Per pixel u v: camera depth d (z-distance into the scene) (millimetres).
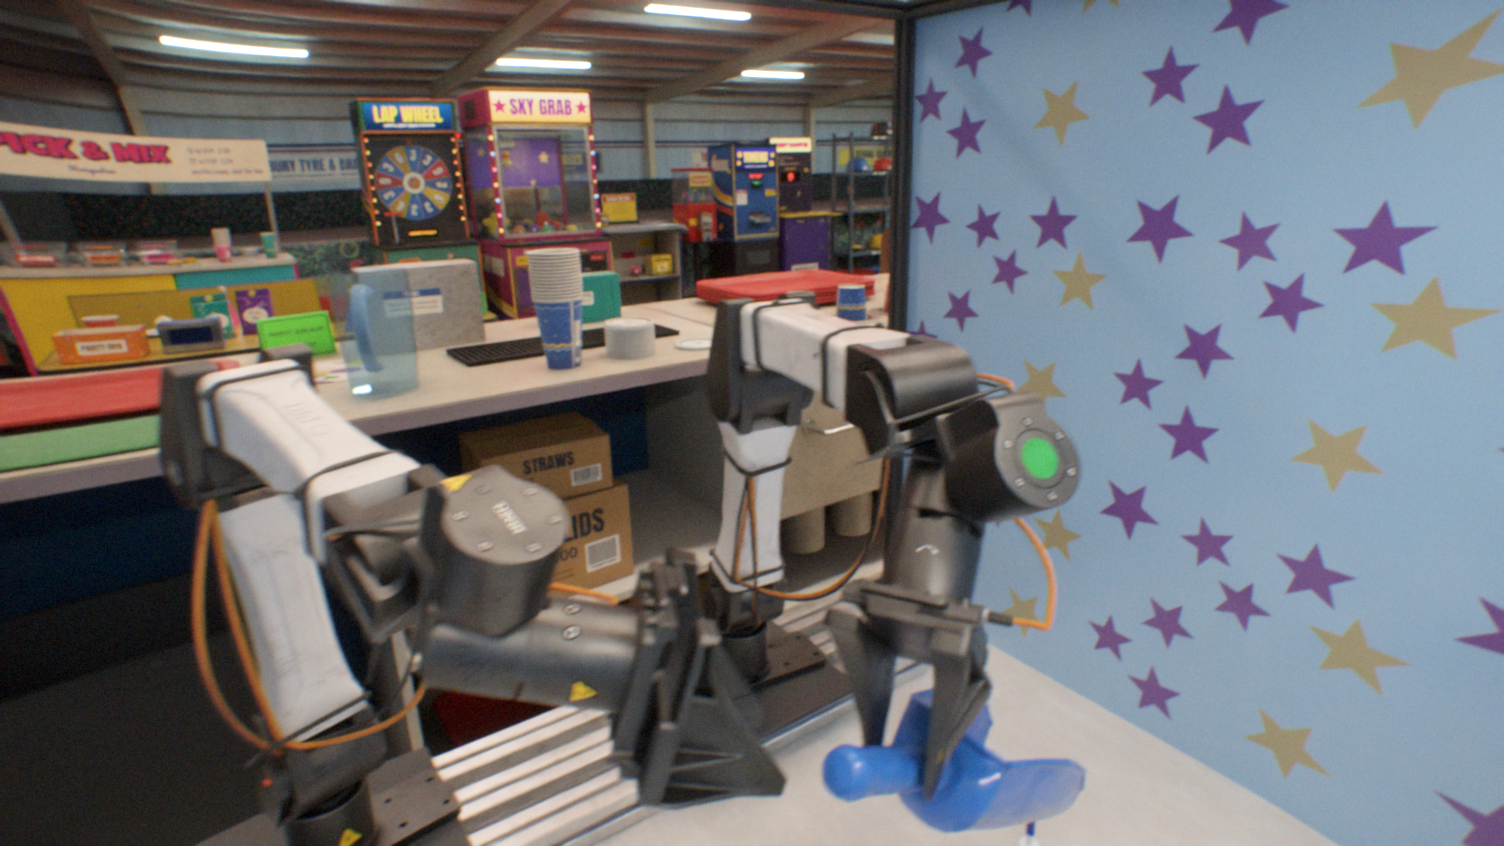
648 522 1872
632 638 433
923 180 1019
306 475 473
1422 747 695
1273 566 752
